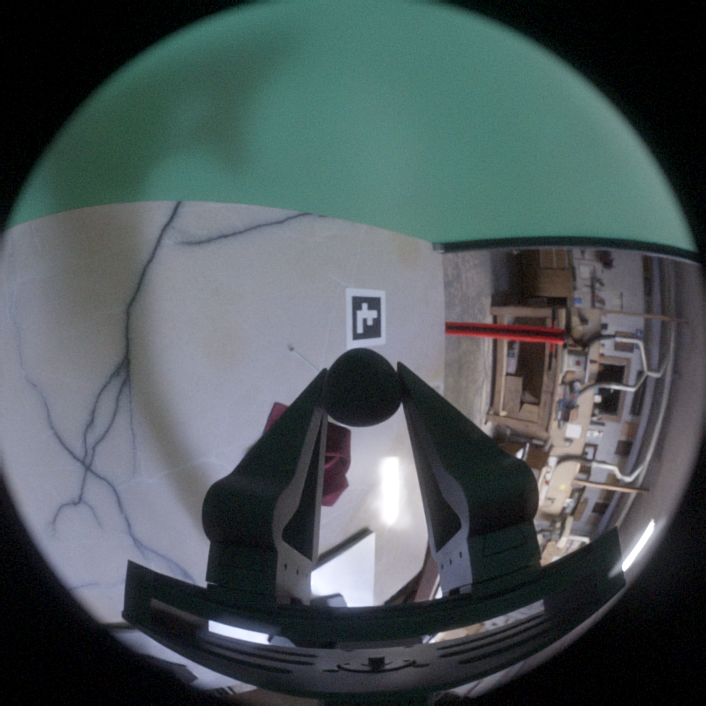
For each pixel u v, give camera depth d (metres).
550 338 1.125
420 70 0.089
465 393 2.638
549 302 4.122
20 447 0.122
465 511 0.055
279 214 0.331
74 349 0.185
